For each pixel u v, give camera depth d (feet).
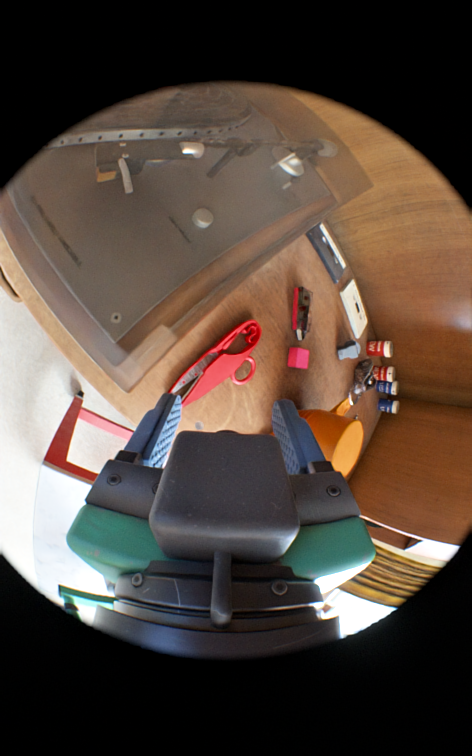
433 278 0.787
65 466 0.844
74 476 0.807
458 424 1.015
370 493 1.257
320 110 0.387
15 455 1.853
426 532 0.688
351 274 1.220
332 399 1.148
